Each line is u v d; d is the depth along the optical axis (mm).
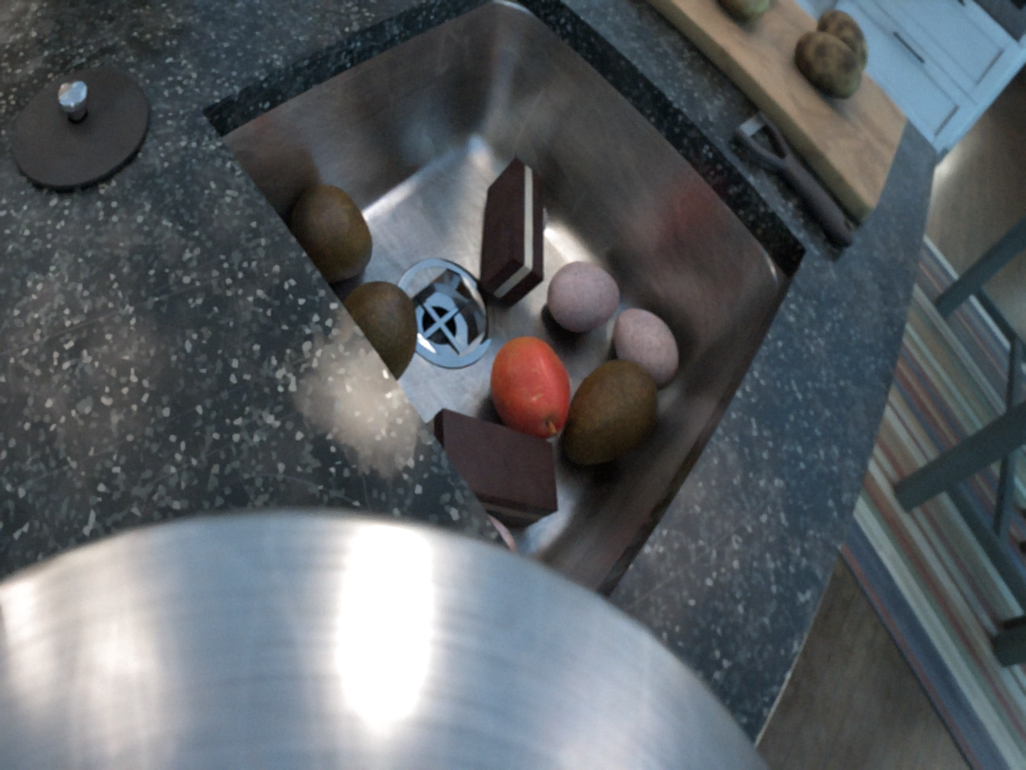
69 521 268
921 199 388
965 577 961
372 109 525
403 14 463
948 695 832
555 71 527
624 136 483
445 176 639
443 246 593
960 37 1446
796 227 359
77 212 357
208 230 349
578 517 449
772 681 215
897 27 1700
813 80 419
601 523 393
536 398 439
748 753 55
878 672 905
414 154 618
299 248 343
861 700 884
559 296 516
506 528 456
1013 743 731
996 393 1228
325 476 279
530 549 446
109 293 329
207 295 328
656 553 253
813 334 312
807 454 272
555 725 56
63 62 431
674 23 478
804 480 264
